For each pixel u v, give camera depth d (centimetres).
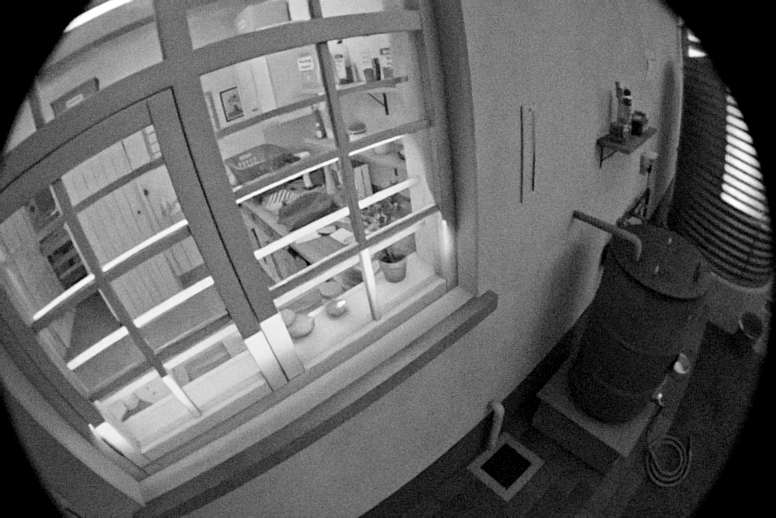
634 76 123.2
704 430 127.1
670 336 93.8
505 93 69.0
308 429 70.2
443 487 154.9
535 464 153.1
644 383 110.4
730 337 167.5
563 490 136.9
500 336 118.2
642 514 108.4
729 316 182.1
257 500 77.1
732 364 150.1
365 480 105.9
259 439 68.6
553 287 133.6
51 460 35.9
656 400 123.7
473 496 147.6
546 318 143.1
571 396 151.2
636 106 136.1
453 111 69.9
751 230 145.3
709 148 160.8
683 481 110.6
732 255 167.9
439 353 87.8
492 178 77.8
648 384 110.6
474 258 88.3
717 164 157.2
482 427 150.5
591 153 112.5
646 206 202.4
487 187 77.9
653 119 169.8
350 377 79.8
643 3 110.7
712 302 193.7
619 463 137.4
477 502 144.5
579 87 90.6
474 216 81.2
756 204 133.5
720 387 141.2
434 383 102.7
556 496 135.6
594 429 133.2
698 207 192.1
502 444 167.4
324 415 72.7
